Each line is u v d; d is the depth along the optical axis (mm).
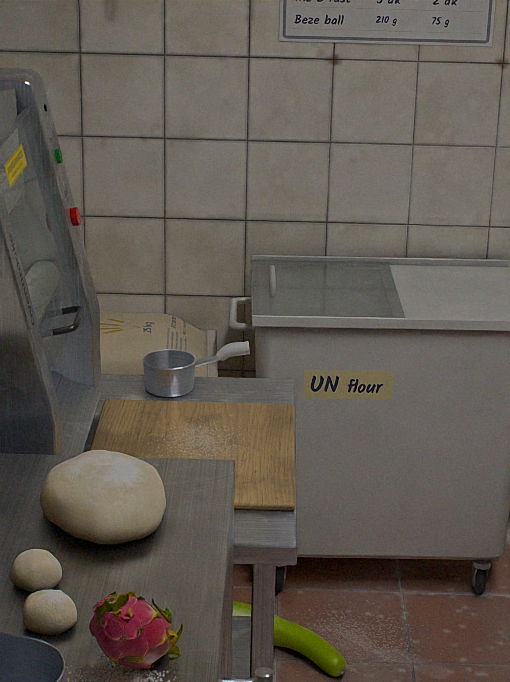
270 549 2112
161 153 3401
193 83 3338
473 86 3328
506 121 3357
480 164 3396
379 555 3293
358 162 3400
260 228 3464
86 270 2547
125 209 3453
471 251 3475
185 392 2631
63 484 1825
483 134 3369
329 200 3435
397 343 3081
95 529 1773
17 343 2064
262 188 3427
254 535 2137
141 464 1872
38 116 2387
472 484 3220
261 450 2390
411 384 3120
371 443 3177
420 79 3325
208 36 3297
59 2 3275
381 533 3269
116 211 3455
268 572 2151
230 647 2062
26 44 3312
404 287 3291
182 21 3286
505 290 3287
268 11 3274
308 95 3343
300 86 3335
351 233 3464
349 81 3329
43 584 1677
